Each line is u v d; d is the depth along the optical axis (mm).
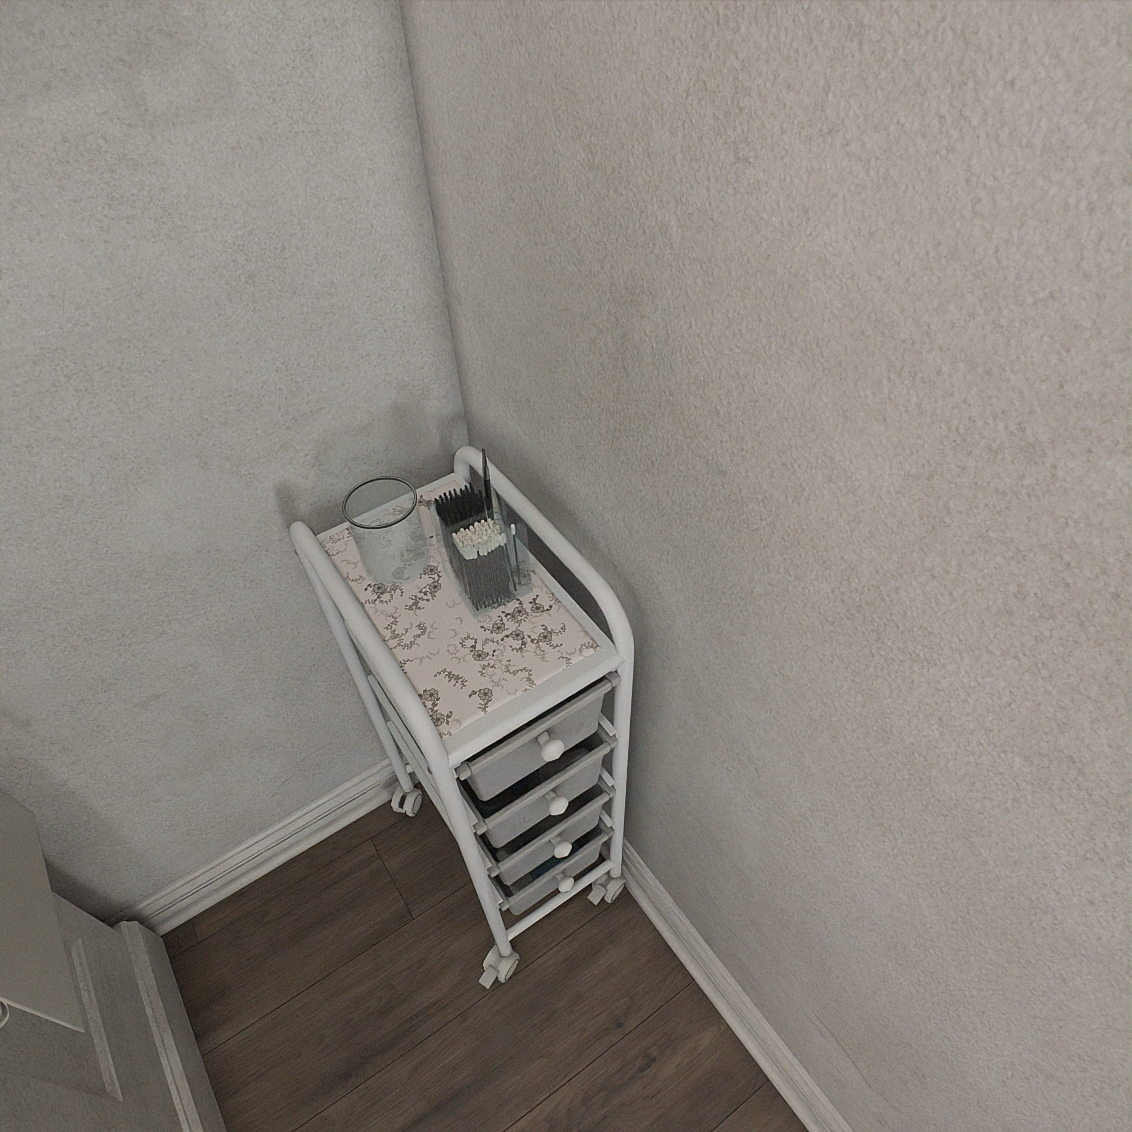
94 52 568
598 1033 1199
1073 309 315
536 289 705
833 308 426
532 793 885
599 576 792
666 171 488
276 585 1021
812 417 480
